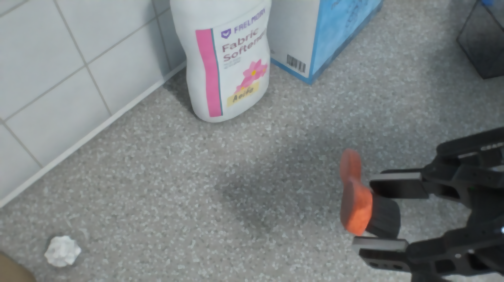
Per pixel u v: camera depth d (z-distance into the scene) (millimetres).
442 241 257
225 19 417
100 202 498
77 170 520
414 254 261
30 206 496
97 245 472
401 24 646
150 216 489
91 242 473
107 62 495
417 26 644
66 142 519
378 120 556
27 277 423
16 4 375
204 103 516
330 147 535
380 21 650
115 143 540
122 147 536
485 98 574
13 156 470
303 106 568
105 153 532
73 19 427
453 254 250
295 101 573
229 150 534
